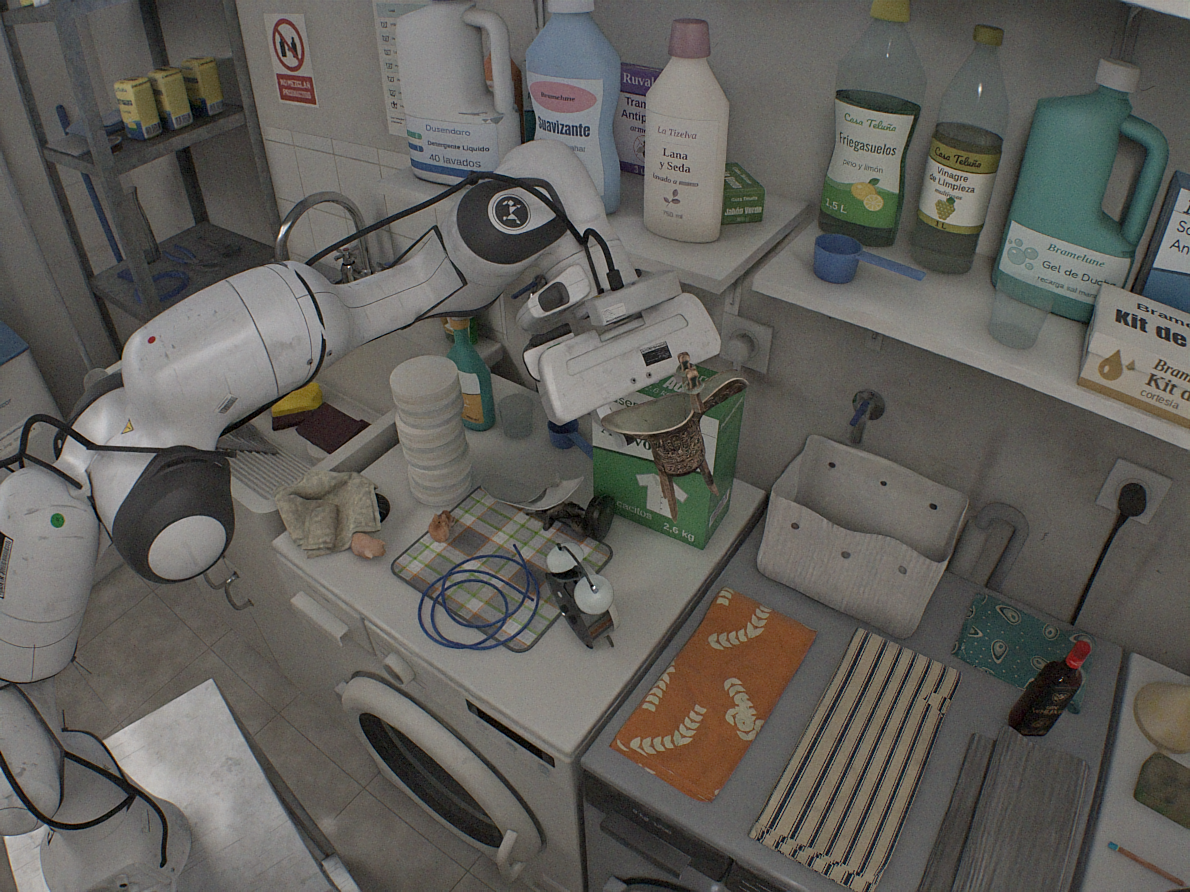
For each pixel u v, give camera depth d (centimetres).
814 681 95.7
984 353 70.7
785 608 105.1
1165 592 93.8
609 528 116.8
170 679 189.1
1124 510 88.4
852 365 108.5
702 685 95.3
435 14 89.8
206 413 56.7
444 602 106.0
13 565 51.4
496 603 106.5
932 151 77.3
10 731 56.7
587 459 130.2
